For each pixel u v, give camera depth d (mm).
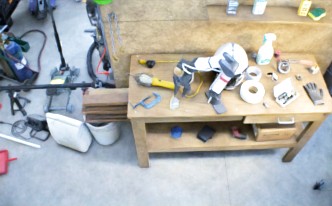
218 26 2068
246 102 2020
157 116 1966
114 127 2677
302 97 2040
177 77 1963
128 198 2564
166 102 2027
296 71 2175
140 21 2019
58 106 3111
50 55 3531
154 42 2187
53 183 2639
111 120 2501
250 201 2532
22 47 3000
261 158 2757
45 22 3884
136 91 2081
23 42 3069
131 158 2777
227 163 2737
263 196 2553
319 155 2758
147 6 1915
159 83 2048
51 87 2799
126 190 2605
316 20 1835
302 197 2533
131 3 1892
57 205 2525
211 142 2413
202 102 2024
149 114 1975
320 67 2436
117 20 1954
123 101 2368
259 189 2590
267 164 2722
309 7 1914
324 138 2860
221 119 2053
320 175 2643
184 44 2210
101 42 3024
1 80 3329
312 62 2227
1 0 3153
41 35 3739
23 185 2623
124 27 2059
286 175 2656
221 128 2485
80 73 3361
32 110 3087
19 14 4010
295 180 2626
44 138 2899
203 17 2000
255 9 1823
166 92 2073
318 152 2776
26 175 2679
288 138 2397
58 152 2813
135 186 2625
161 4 1905
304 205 2492
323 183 2469
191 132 2467
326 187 2352
